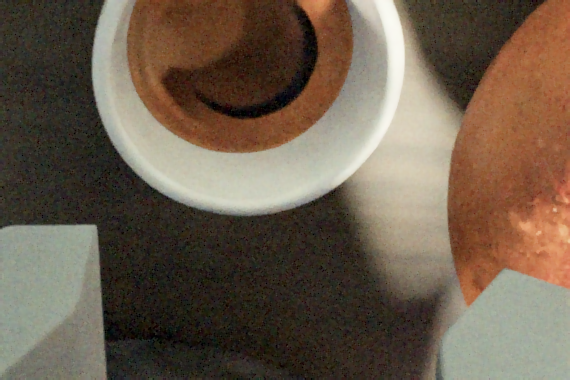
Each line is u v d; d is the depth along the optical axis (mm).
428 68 296
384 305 319
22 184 293
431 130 302
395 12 241
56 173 293
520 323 144
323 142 262
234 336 316
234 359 288
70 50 282
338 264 312
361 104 257
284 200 252
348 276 314
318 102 266
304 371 323
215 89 262
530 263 226
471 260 242
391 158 303
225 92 263
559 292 154
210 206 250
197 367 277
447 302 321
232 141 267
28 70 283
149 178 246
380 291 317
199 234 304
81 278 148
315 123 267
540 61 233
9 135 288
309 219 307
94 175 294
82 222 299
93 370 160
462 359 134
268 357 320
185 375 272
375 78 253
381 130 250
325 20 260
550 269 223
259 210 252
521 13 294
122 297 307
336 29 261
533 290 153
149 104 261
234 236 305
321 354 321
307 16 259
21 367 130
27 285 145
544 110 226
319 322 318
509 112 234
